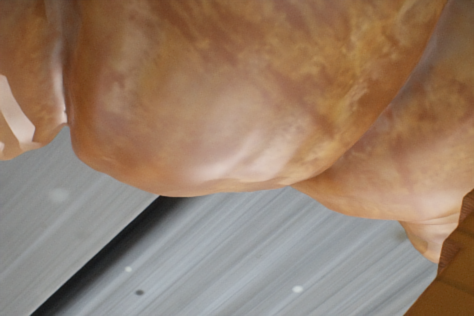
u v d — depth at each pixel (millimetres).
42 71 165
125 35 156
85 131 167
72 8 159
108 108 162
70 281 272
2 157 178
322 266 264
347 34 155
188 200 250
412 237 228
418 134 173
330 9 152
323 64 156
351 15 153
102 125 164
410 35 161
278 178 173
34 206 246
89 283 266
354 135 169
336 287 269
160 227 254
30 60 162
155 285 265
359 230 258
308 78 157
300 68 156
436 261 231
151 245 257
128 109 162
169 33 153
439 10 162
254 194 249
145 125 163
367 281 268
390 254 263
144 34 155
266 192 248
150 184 175
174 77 156
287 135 164
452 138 173
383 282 269
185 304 269
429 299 137
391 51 162
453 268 141
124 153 168
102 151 169
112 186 243
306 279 267
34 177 240
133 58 157
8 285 260
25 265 257
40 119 172
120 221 250
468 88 170
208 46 153
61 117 175
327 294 270
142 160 168
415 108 173
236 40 152
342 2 152
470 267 142
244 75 155
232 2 149
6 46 158
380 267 266
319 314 275
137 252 258
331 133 167
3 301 264
